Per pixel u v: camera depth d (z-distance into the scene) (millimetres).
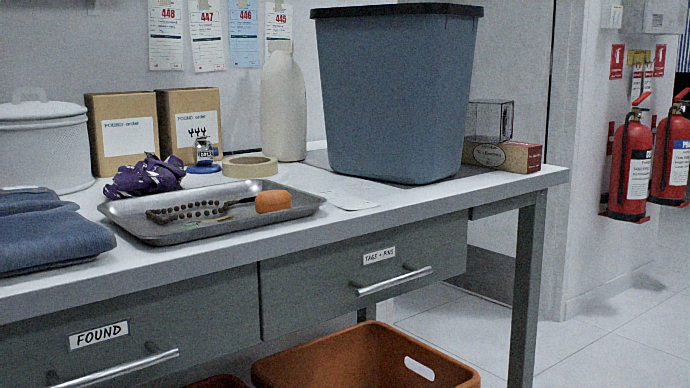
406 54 958
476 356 2215
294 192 910
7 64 1078
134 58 1220
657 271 3025
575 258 2464
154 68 1247
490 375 2085
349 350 1547
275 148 1237
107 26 1176
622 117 2506
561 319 2482
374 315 1682
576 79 2260
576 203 2393
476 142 1183
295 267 833
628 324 2452
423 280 1005
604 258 2624
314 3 1465
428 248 998
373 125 1033
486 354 2229
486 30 2477
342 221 833
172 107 1172
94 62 1172
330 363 1512
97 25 1164
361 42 1010
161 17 1238
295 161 1248
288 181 1016
